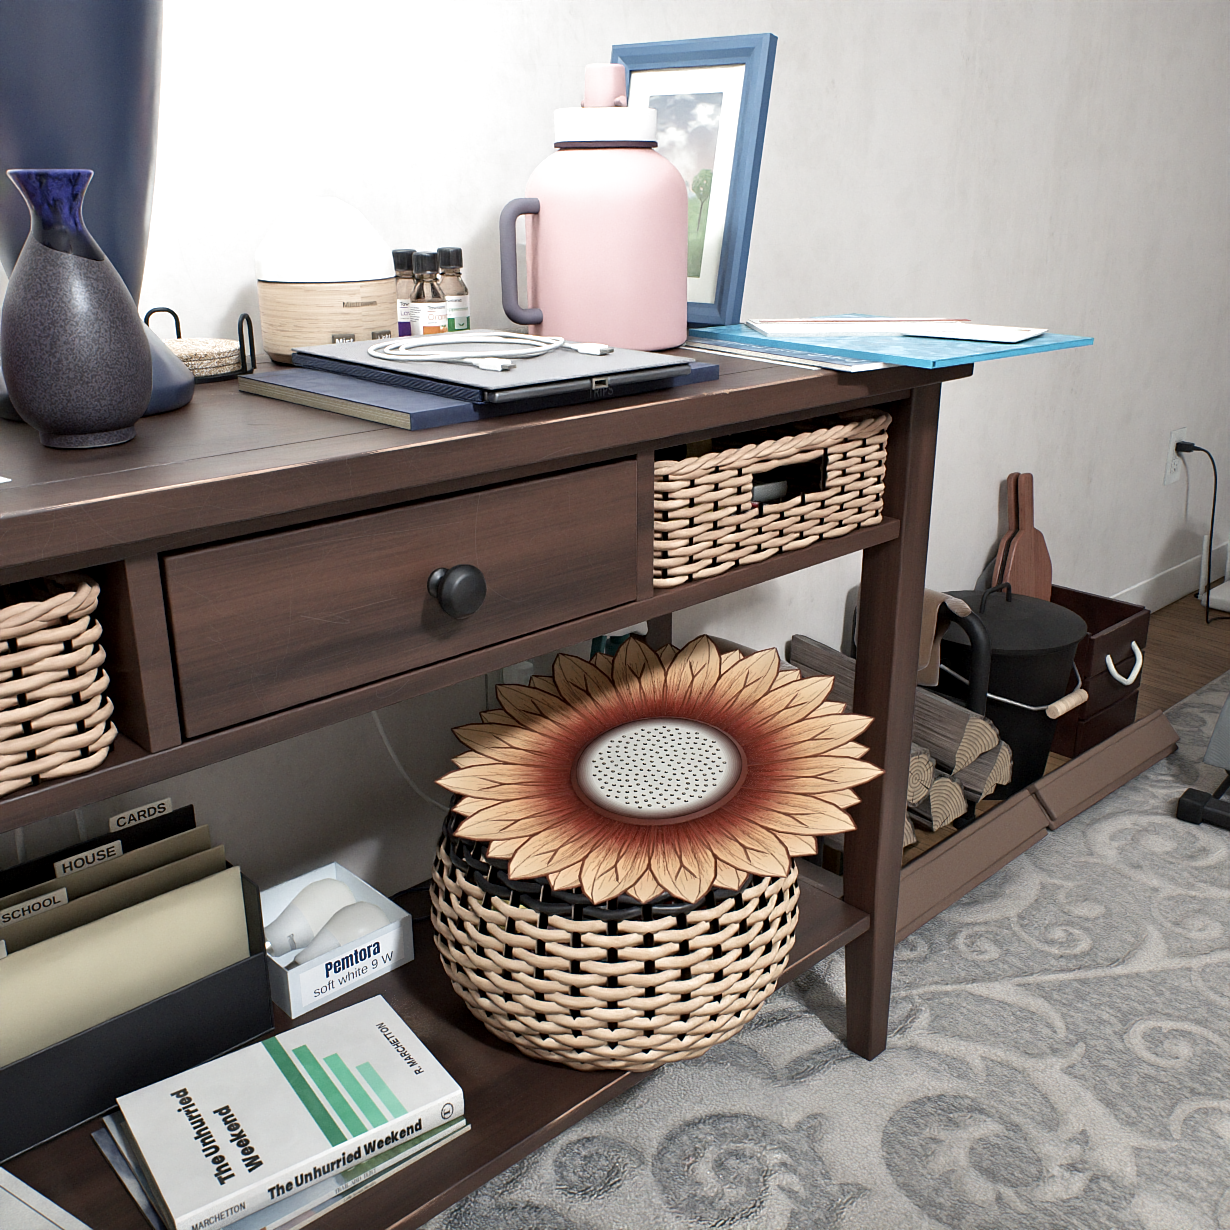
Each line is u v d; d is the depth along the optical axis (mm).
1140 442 2514
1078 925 1595
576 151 1055
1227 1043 1379
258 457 693
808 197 1635
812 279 1681
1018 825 1754
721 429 943
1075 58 2001
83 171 680
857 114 1663
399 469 724
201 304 1107
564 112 1053
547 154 1328
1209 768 2014
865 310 1778
